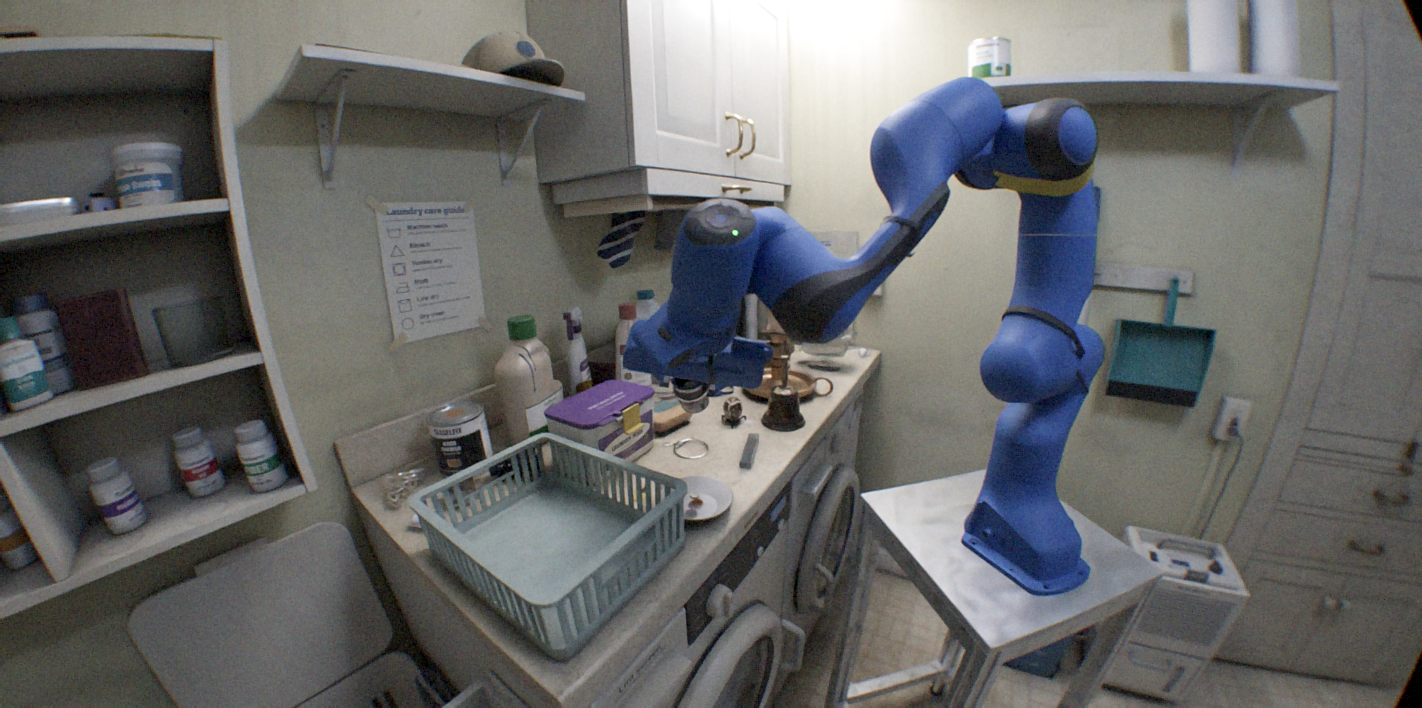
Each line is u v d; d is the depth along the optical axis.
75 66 0.282
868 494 0.847
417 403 0.841
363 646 0.711
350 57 0.490
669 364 0.505
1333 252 0.618
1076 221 0.500
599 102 0.841
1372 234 0.545
